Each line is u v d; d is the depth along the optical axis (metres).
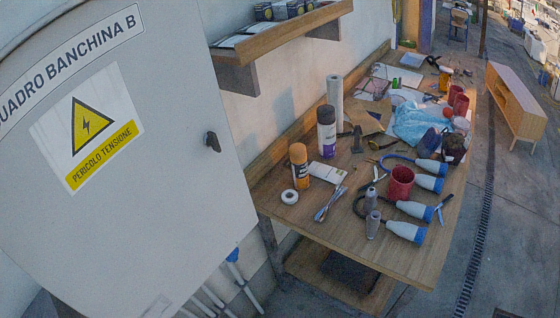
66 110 0.248
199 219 0.532
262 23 0.639
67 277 0.296
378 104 1.252
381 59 1.656
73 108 0.256
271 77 0.885
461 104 1.081
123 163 0.352
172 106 0.394
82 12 0.211
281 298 1.509
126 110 0.328
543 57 3.683
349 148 1.067
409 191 0.811
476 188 1.844
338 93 1.000
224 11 0.623
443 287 1.367
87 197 0.311
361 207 0.863
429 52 3.699
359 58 1.424
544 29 5.550
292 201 0.900
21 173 0.209
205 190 0.521
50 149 0.242
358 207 0.865
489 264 1.376
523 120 1.778
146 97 0.349
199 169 0.489
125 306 0.415
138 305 0.445
